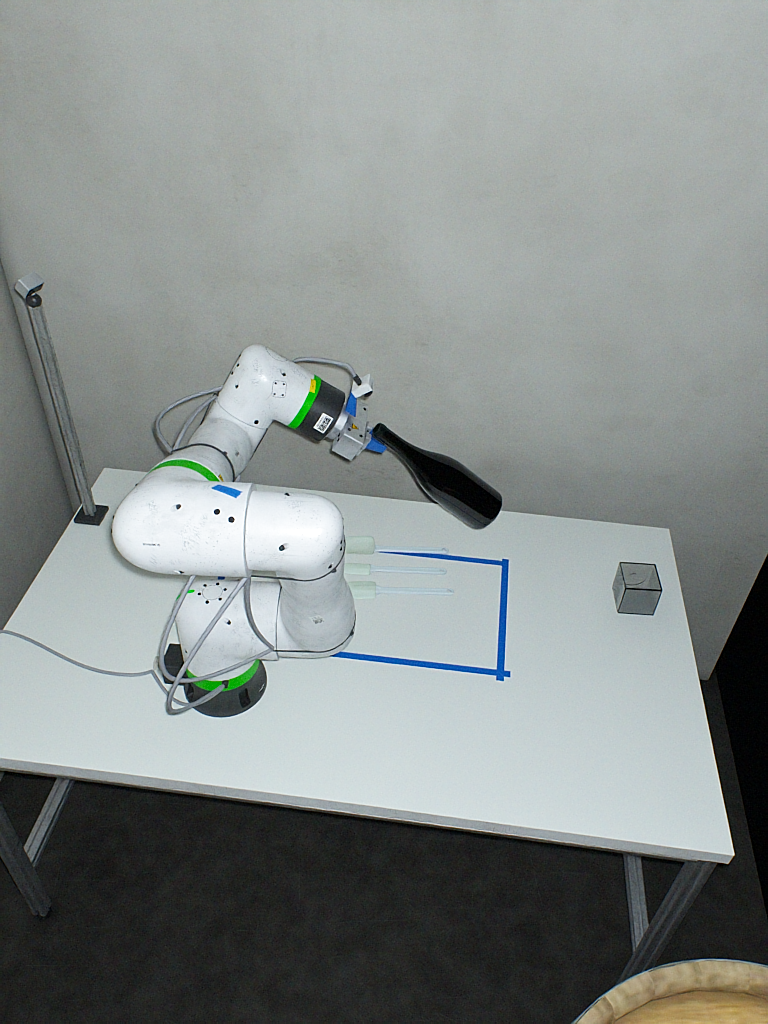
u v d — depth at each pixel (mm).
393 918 1960
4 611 2104
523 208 1672
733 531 2137
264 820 2131
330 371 1984
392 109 1584
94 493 1981
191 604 1399
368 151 1640
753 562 2195
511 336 1860
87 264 1885
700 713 1572
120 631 1667
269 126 1635
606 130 1559
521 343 1868
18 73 1635
